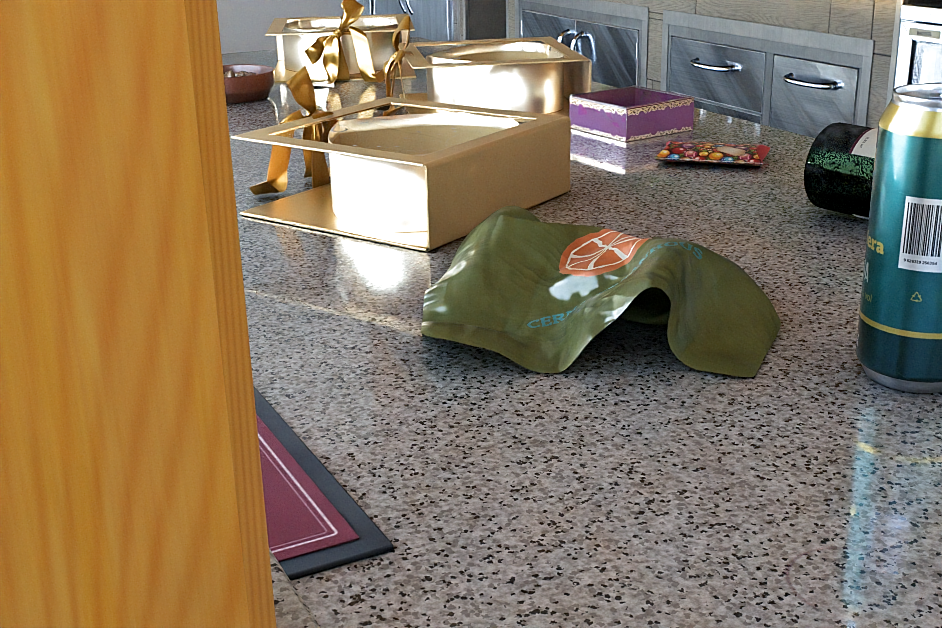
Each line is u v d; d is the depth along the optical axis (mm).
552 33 4691
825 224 987
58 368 220
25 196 208
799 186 1107
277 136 1027
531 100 1435
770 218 1008
